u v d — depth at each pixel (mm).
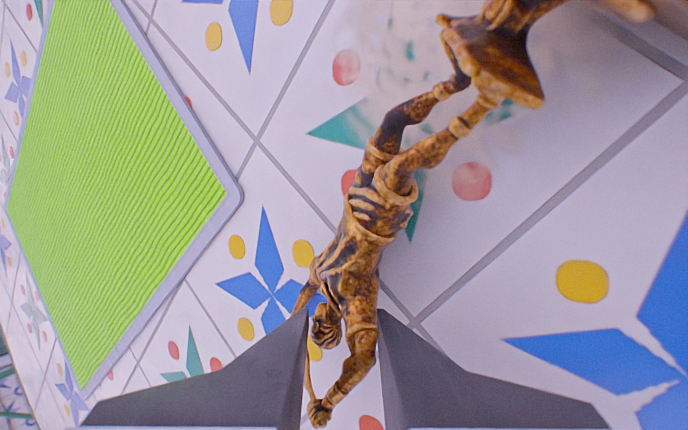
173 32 187
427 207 123
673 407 93
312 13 138
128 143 222
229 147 175
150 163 211
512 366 115
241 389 78
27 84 306
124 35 208
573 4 93
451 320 124
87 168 258
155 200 214
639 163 91
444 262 123
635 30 88
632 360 97
